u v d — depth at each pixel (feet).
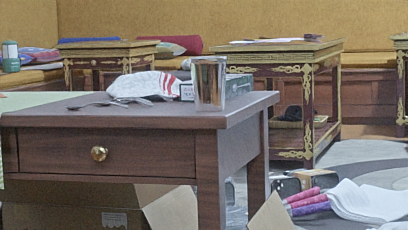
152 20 20.628
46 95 6.419
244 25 19.926
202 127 4.802
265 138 6.132
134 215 7.123
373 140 14.844
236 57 11.976
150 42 16.288
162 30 20.580
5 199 7.506
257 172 6.138
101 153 5.020
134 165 5.076
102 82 18.610
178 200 7.851
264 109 6.094
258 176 6.139
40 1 20.531
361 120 17.213
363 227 8.837
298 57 11.693
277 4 19.615
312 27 19.431
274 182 10.605
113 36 21.008
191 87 5.577
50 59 18.149
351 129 16.519
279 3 19.598
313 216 9.387
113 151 5.107
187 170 4.973
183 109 5.156
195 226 7.921
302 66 11.737
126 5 20.792
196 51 19.781
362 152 13.600
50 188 7.252
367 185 10.298
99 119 4.997
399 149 13.784
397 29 18.847
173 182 5.018
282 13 19.606
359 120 17.226
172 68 18.196
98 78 17.170
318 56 12.001
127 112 5.085
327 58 13.187
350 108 17.088
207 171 4.914
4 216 7.564
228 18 20.027
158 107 5.319
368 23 19.025
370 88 16.944
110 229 7.219
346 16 19.158
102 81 18.621
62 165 5.228
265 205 5.335
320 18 19.347
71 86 15.938
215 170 4.898
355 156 13.240
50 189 7.259
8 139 5.324
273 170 12.258
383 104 16.869
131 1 20.740
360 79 16.950
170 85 6.190
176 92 6.190
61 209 7.356
